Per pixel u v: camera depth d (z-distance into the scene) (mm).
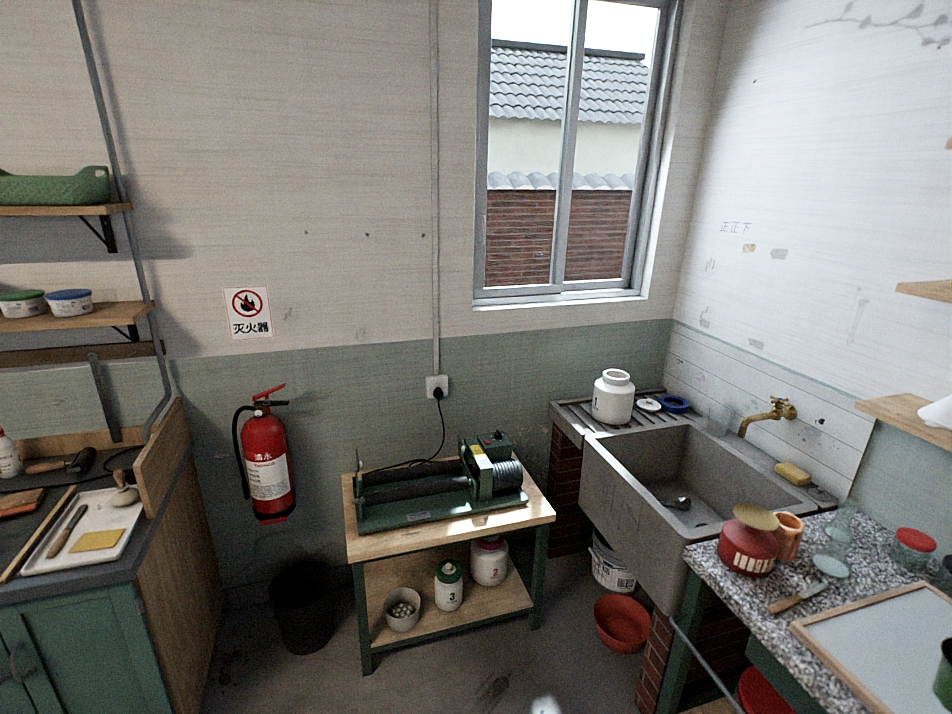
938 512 1227
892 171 1258
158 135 1355
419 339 1807
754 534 1179
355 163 1528
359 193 1563
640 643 1803
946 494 1207
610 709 1644
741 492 1665
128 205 1363
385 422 1891
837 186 1395
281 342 1662
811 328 1509
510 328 1903
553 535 2227
